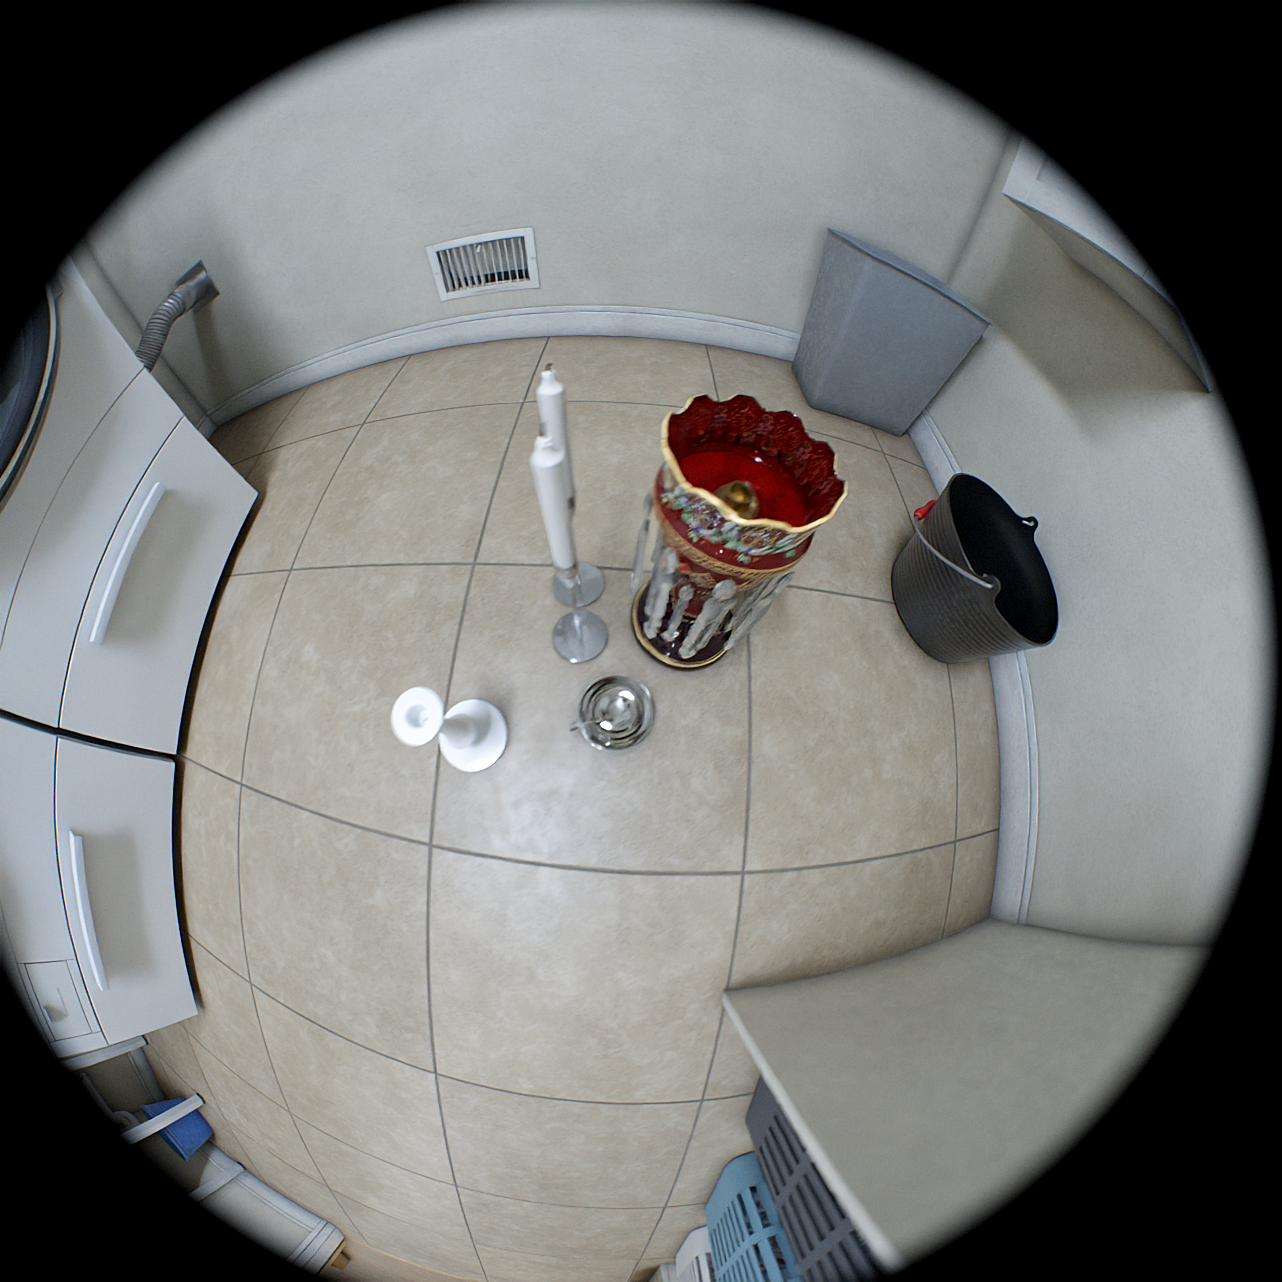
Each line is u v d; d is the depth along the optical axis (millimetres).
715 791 511
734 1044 385
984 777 492
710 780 516
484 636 580
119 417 196
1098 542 249
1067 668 347
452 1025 397
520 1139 311
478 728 517
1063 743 341
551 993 423
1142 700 167
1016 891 356
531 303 748
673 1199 229
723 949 441
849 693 548
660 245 562
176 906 398
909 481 696
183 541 469
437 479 681
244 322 532
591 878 478
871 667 560
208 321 443
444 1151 279
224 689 557
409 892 466
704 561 294
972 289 312
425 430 733
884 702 542
